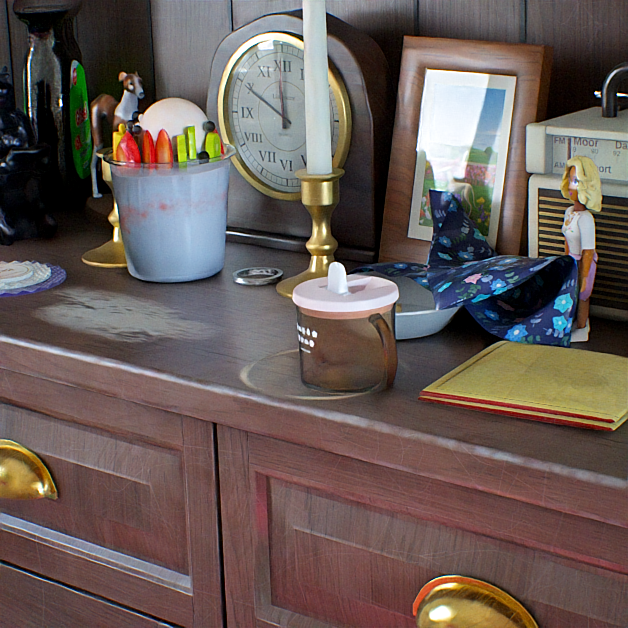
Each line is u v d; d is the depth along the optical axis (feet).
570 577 3.289
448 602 3.409
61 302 4.441
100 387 3.950
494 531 3.364
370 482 3.552
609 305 4.005
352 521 3.637
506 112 4.413
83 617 4.319
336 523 3.665
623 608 3.214
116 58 5.692
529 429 3.338
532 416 3.380
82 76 5.695
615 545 3.176
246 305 4.345
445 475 3.317
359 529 3.624
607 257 3.978
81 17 5.758
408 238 4.639
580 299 3.899
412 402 3.528
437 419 3.417
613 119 4.066
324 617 3.774
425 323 3.927
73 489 4.229
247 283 4.540
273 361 3.852
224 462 3.834
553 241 4.067
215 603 3.968
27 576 4.439
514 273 3.852
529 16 4.588
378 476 3.533
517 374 3.591
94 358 3.947
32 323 4.247
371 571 3.615
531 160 4.058
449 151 4.547
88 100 5.832
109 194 5.619
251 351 3.936
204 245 4.580
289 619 3.830
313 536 3.706
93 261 4.835
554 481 3.146
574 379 3.539
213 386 3.703
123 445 4.092
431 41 4.558
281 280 4.589
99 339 4.081
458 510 3.411
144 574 4.123
